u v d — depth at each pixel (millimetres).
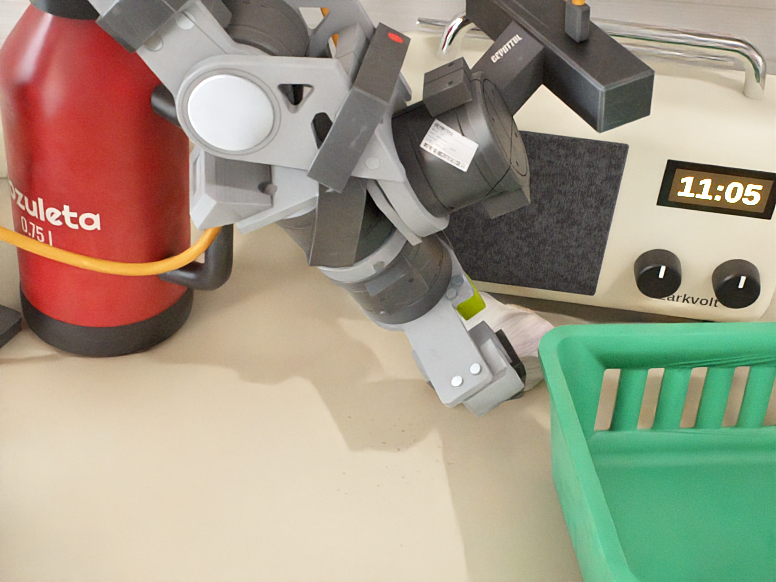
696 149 720
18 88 649
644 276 756
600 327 673
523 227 761
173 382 737
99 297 717
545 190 744
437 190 583
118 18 530
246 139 555
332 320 793
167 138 680
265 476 685
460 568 647
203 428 710
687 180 731
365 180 576
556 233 761
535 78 618
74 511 655
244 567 636
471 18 667
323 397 737
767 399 705
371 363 764
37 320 742
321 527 661
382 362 766
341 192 576
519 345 719
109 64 643
